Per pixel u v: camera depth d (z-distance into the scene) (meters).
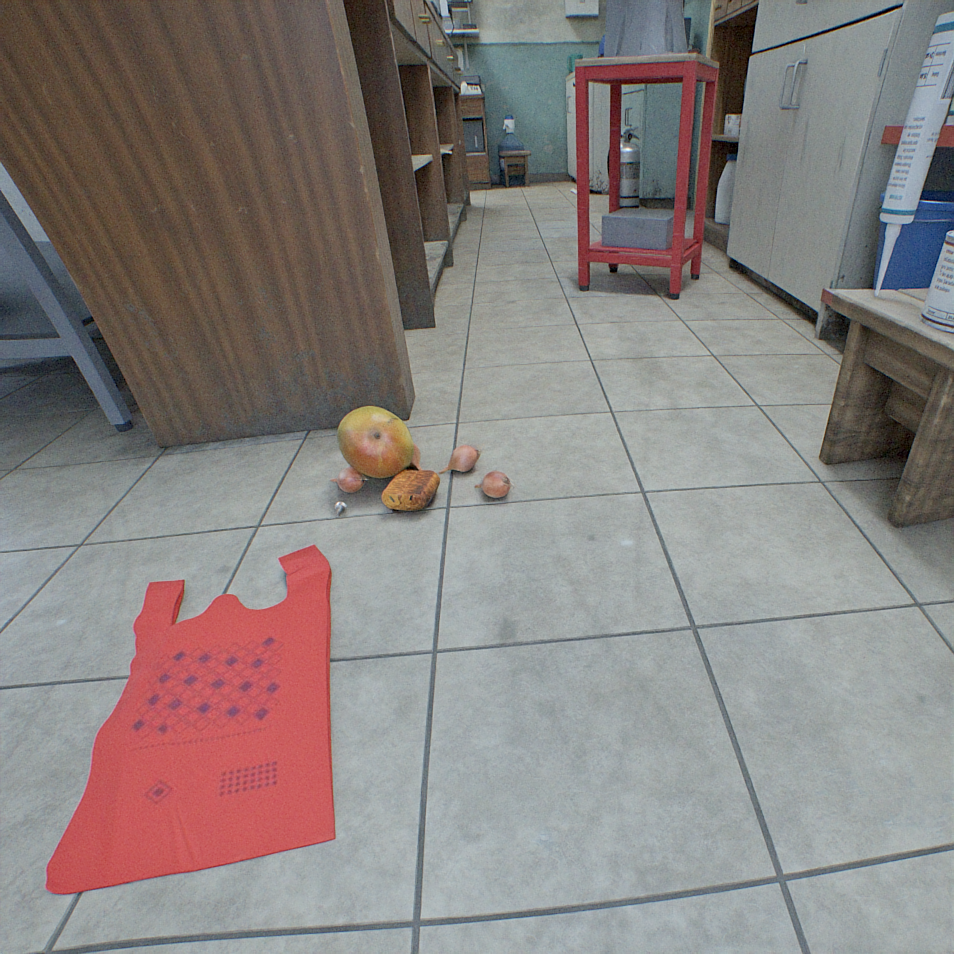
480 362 1.514
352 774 0.606
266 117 0.875
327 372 1.162
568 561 0.869
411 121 2.115
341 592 0.829
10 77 0.829
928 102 0.720
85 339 1.171
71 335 1.148
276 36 0.819
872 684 0.680
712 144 2.660
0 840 0.547
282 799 0.578
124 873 0.518
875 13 1.287
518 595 0.815
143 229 0.953
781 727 0.640
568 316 1.819
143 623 0.774
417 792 0.590
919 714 0.644
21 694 0.692
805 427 1.197
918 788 0.574
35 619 0.800
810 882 0.509
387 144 1.439
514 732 0.646
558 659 0.725
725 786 0.588
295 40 0.823
